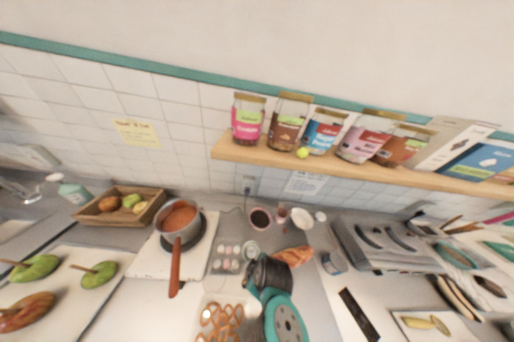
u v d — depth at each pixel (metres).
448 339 0.398
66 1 0.277
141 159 0.565
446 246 0.650
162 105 0.409
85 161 0.583
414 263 0.499
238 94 0.248
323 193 0.690
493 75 0.340
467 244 0.752
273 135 0.308
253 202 0.718
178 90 0.379
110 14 0.288
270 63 0.337
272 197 0.728
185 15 0.286
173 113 0.425
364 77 0.351
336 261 0.479
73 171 0.633
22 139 0.512
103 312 0.336
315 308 0.410
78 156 0.564
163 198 0.636
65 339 0.293
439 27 0.287
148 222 0.544
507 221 0.789
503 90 0.362
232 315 0.359
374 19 0.282
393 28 0.290
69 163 0.594
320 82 0.362
